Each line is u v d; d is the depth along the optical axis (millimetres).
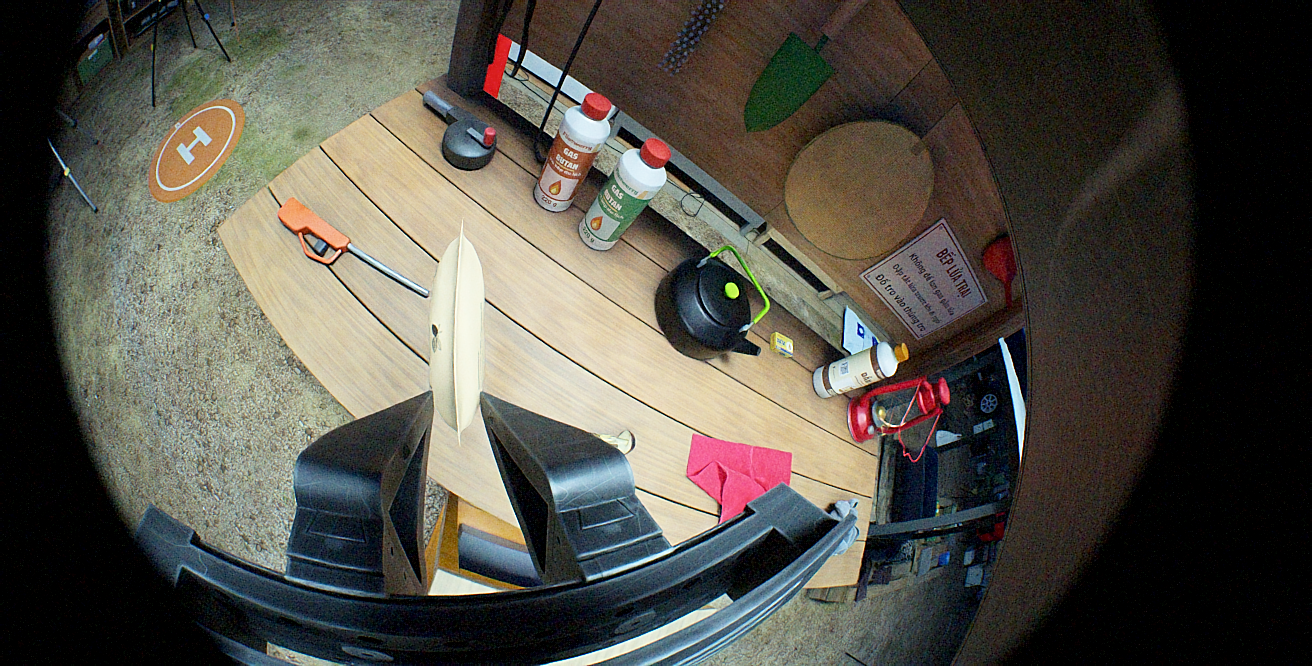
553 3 466
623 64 497
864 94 368
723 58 430
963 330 488
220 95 874
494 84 1136
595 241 546
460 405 96
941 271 448
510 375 391
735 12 381
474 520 662
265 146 984
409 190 460
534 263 500
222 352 533
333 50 1478
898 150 352
